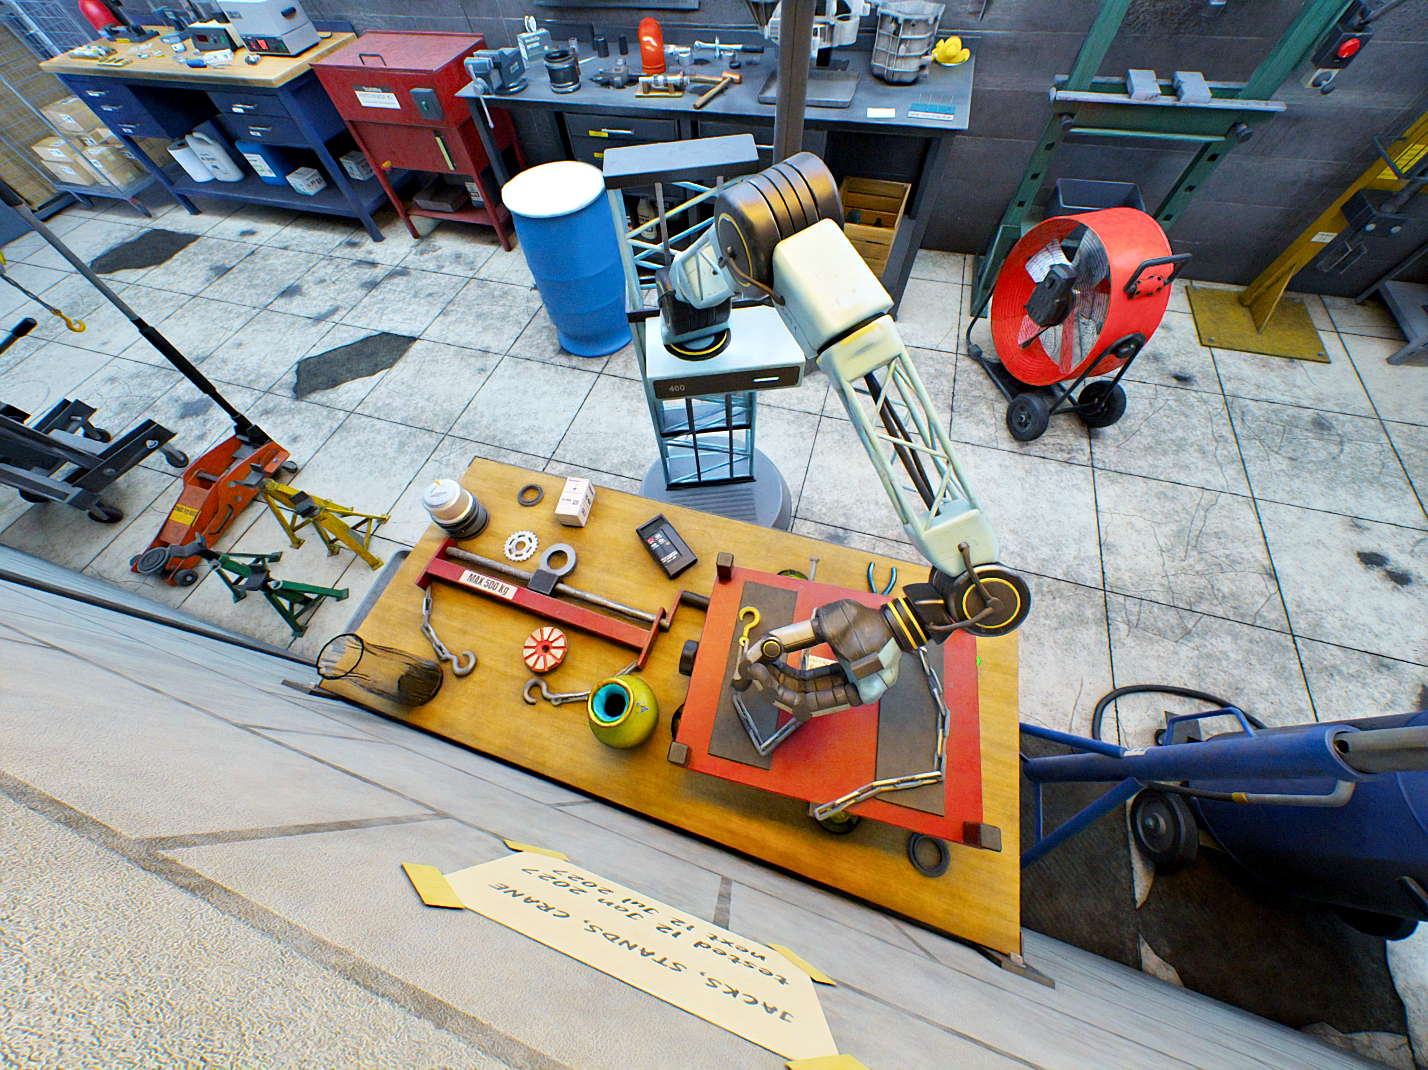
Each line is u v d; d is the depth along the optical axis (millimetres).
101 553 2147
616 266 2299
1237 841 1212
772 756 661
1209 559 1828
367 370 2672
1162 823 1323
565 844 412
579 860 378
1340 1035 1189
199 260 3361
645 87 2102
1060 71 2129
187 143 3418
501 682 844
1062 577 1827
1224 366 2311
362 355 2740
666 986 216
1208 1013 871
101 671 432
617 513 1008
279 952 149
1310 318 2423
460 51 2515
